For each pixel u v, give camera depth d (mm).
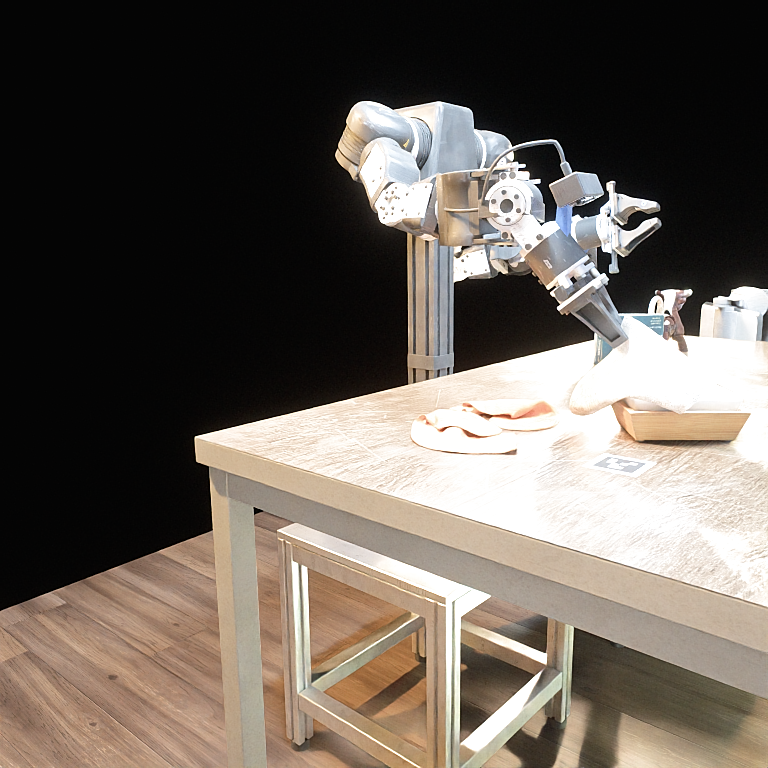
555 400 955
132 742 1458
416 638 1714
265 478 719
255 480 731
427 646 1126
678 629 457
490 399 967
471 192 830
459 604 1114
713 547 489
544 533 517
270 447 752
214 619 1937
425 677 1661
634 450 719
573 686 1618
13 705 1583
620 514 551
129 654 1775
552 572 504
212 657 1756
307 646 1394
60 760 1410
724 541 498
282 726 1499
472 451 718
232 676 841
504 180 770
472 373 1165
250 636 838
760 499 578
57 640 1845
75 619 1948
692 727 1475
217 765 1389
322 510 681
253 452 734
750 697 1569
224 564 815
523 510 562
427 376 1299
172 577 2189
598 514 552
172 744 1450
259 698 860
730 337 1677
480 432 768
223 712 1547
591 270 796
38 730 1499
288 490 696
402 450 733
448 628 1098
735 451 710
